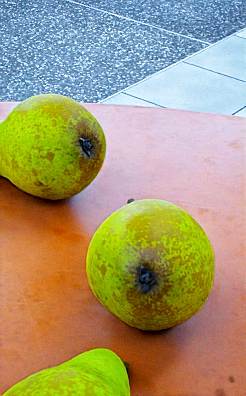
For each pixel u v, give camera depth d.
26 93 2.448
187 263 0.385
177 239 0.387
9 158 0.485
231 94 2.520
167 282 0.380
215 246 0.484
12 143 0.482
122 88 2.512
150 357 0.404
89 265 0.401
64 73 2.577
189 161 0.563
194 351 0.410
